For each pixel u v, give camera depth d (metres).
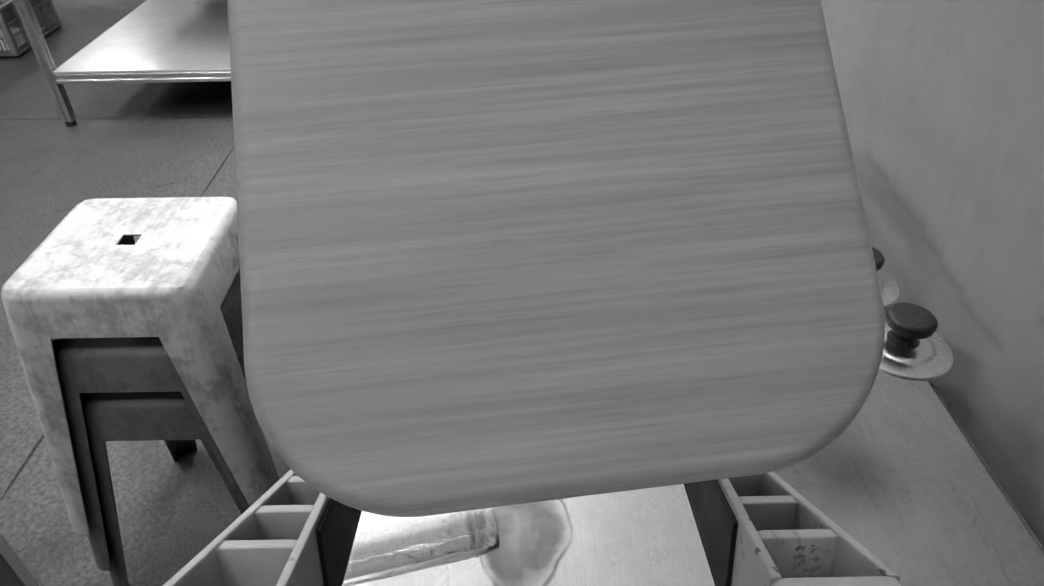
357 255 0.102
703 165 0.108
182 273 0.978
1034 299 0.610
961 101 0.704
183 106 3.103
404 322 0.101
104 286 0.955
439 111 0.107
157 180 2.575
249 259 0.102
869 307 0.105
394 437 0.098
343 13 0.109
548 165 0.107
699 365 0.102
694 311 0.104
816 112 0.111
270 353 0.099
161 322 0.968
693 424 0.101
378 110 0.107
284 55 0.107
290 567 0.128
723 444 0.101
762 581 0.127
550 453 0.099
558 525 0.578
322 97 0.106
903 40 0.804
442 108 0.107
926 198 0.765
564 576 0.544
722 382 0.102
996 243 0.656
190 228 1.069
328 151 0.105
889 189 0.838
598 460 0.099
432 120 0.107
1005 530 0.574
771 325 0.104
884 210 0.850
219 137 2.856
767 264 0.106
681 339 0.103
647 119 0.109
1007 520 0.582
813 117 0.111
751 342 0.103
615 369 0.102
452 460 0.098
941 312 0.741
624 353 0.102
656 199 0.107
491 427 0.099
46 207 2.426
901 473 0.620
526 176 0.106
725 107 0.110
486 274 0.103
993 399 0.663
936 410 0.678
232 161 2.690
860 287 0.106
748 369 0.103
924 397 0.691
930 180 0.757
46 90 3.252
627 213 0.106
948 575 0.543
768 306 0.105
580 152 0.107
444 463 0.098
